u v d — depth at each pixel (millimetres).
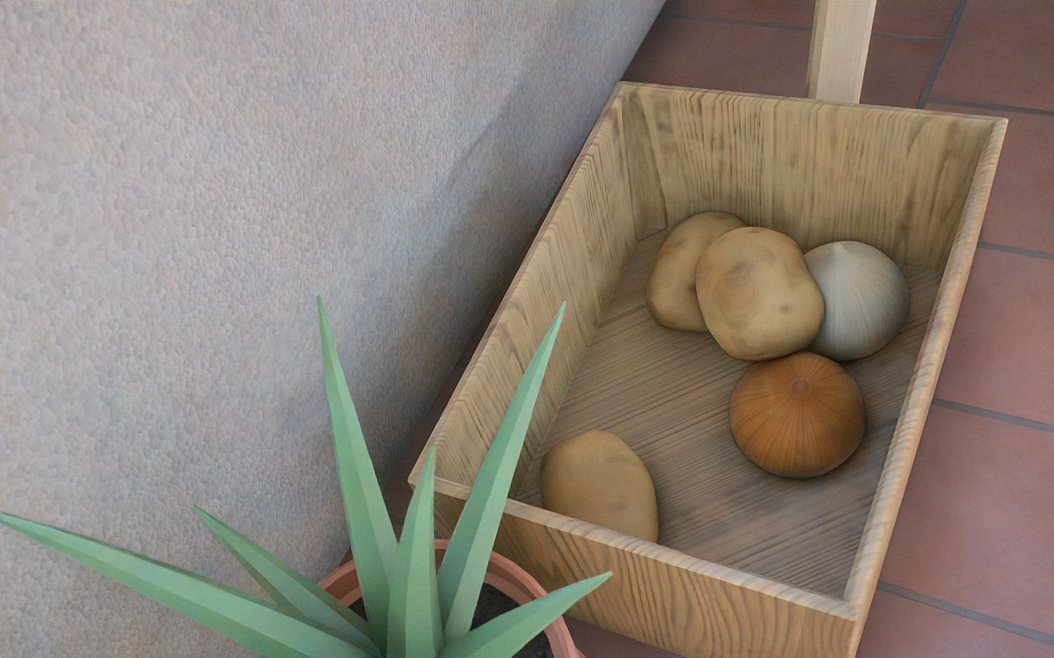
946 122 534
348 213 543
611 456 566
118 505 455
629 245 692
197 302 462
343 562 640
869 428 583
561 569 515
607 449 570
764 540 564
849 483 569
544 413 630
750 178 629
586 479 556
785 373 544
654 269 633
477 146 642
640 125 632
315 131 500
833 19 565
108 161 397
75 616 451
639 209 691
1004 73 706
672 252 629
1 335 377
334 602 432
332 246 539
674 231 647
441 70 582
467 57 602
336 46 496
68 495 428
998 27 730
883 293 566
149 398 453
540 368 410
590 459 563
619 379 648
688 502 589
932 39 741
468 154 635
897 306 571
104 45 380
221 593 364
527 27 655
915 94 718
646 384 640
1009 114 686
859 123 558
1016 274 620
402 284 611
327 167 517
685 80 789
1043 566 525
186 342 463
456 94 603
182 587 354
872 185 591
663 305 622
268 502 554
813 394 530
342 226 542
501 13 622
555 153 744
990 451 565
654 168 659
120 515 458
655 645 554
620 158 634
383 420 637
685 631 512
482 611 462
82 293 404
